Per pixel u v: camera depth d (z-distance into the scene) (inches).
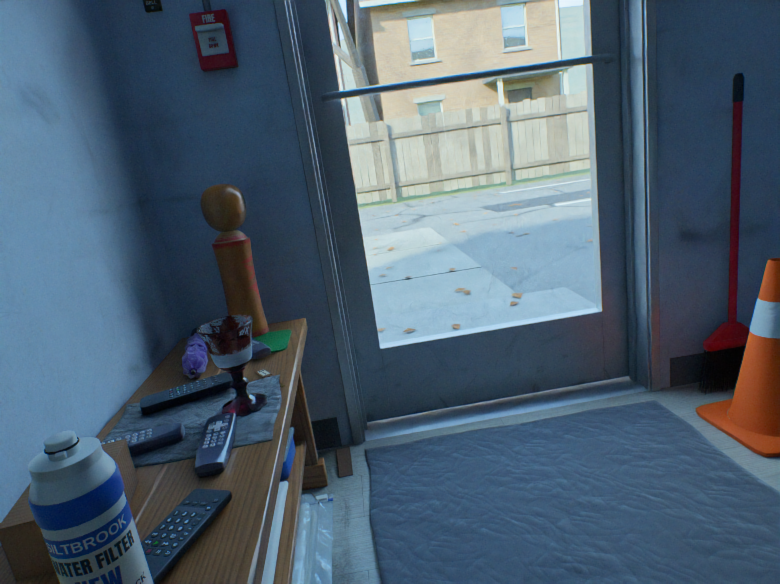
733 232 60.62
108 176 46.78
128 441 33.60
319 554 48.14
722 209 63.01
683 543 43.14
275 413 36.43
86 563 17.56
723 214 63.18
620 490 50.33
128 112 53.81
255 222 58.16
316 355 62.64
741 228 63.84
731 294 62.56
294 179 57.44
